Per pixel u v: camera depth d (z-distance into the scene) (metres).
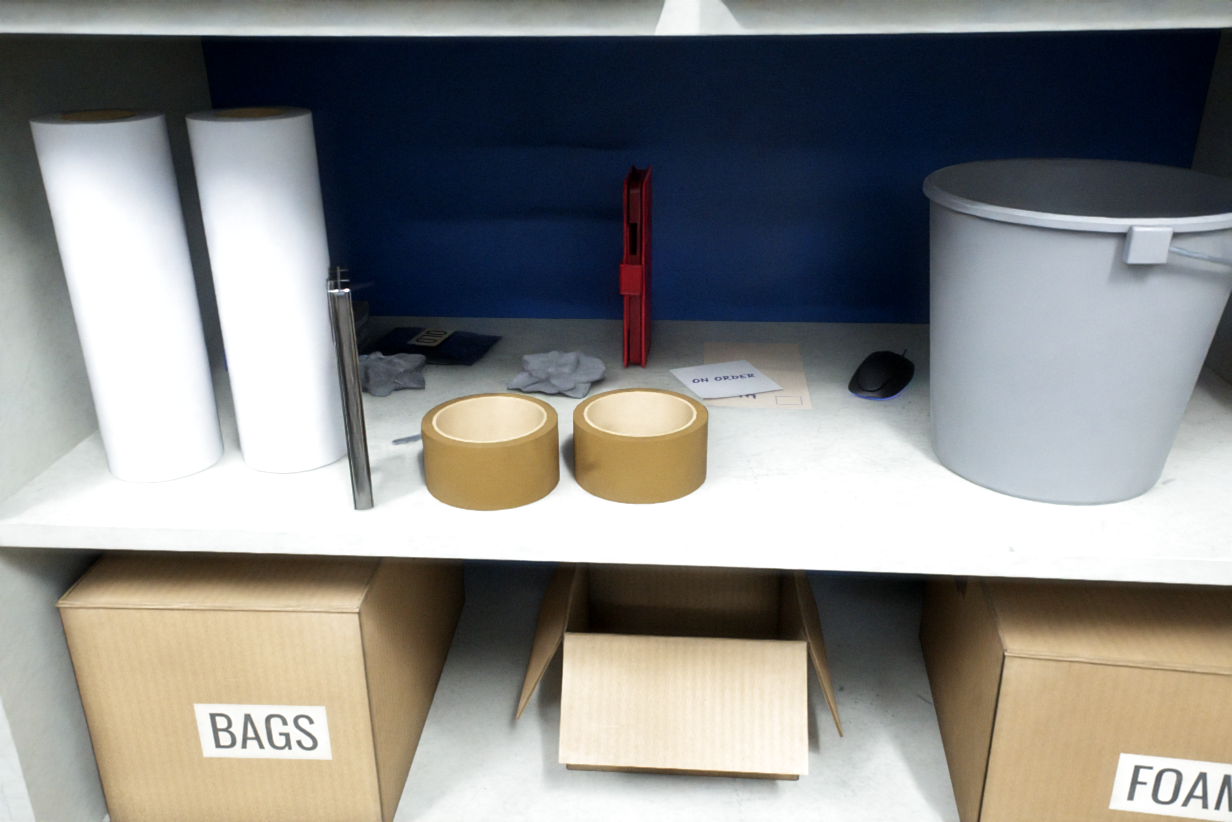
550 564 1.206
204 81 1.011
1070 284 0.636
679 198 1.029
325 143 1.034
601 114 1.003
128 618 0.759
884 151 0.997
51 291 0.776
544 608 1.011
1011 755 0.759
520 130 1.015
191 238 0.989
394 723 0.844
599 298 1.075
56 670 0.794
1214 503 0.710
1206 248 0.623
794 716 0.820
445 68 0.997
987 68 0.962
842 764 0.908
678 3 0.524
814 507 0.708
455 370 0.951
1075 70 0.958
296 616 0.751
